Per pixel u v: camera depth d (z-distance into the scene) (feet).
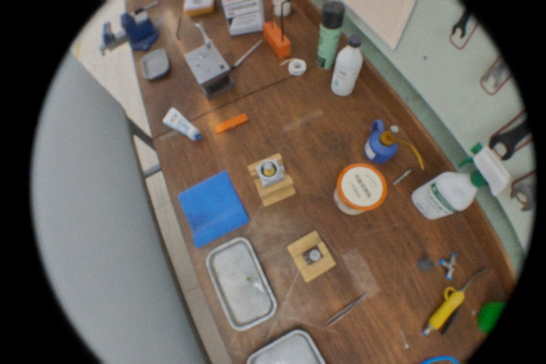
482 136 1.301
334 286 1.700
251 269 1.763
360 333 1.581
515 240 1.403
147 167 5.198
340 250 1.783
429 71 1.465
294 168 2.024
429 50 1.378
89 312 1.075
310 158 2.049
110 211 1.740
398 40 1.568
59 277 0.981
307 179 1.985
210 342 3.978
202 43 2.602
